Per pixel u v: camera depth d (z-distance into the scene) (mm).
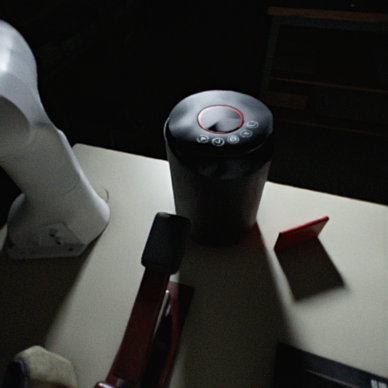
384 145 2044
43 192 467
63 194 490
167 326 465
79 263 559
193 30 3559
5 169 422
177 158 404
